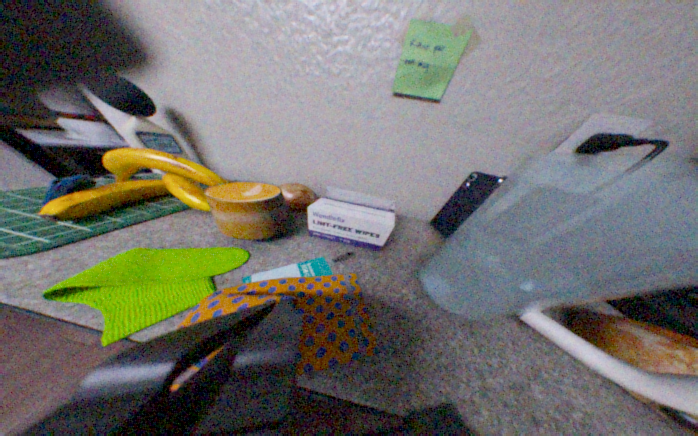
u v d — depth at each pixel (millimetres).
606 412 106
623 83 169
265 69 221
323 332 119
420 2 158
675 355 109
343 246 220
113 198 199
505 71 179
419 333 132
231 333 64
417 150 258
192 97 267
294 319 68
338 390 94
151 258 145
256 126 282
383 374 104
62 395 469
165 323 109
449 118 220
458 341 131
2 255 129
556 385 115
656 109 177
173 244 173
